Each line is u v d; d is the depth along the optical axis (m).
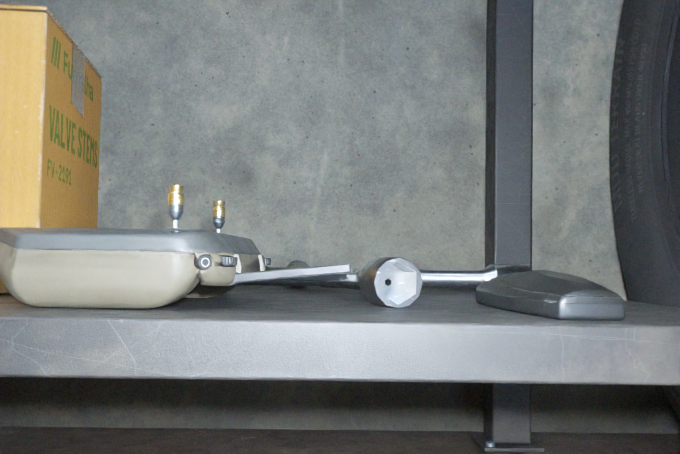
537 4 1.063
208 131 1.040
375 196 1.043
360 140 1.046
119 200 1.032
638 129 0.889
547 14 1.062
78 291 0.416
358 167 1.044
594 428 1.038
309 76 1.048
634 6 0.890
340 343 0.371
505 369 0.373
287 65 1.048
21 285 0.415
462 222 1.045
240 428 1.023
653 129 0.866
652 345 0.376
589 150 1.055
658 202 0.846
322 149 1.044
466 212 1.046
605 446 0.959
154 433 0.988
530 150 0.951
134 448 0.908
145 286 0.414
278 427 1.025
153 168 1.035
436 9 1.058
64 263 0.413
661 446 0.964
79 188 0.690
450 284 0.687
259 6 1.050
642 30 0.878
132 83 1.040
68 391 1.018
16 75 0.567
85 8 1.043
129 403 1.020
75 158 0.672
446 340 0.373
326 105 1.047
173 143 1.038
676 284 0.794
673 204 0.828
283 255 1.035
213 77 1.044
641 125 0.884
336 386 1.030
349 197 1.042
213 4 1.048
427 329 0.373
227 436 0.978
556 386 1.039
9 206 0.562
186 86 1.042
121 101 1.038
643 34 0.877
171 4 1.047
